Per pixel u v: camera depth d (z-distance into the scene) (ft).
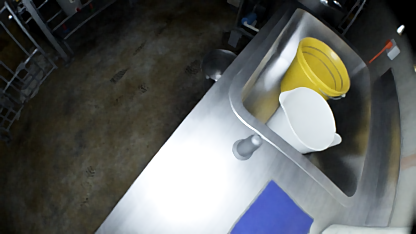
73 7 3.722
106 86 4.441
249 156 1.020
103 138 4.020
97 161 3.855
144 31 5.078
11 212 3.252
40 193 3.532
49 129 4.052
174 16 5.330
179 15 5.352
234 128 1.091
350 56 1.569
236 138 1.073
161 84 4.470
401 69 0.897
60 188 3.616
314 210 0.937
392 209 0.620
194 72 4.601
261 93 2.284
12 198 3.389
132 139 4.031
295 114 1.884
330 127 1.417
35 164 3.748
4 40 3.840
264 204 0.952
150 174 0.999
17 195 3.438
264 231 0.903
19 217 3.249
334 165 1.465
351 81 1.774
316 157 1.912
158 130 4.107
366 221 0.863
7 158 3.732
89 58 4.752
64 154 3.870
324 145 1.377
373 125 1.149
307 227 0.868
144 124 4.143
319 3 2.010
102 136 4.034
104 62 4.691
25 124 4.079
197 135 1.073
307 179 1.000
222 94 1.160
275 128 1.622
